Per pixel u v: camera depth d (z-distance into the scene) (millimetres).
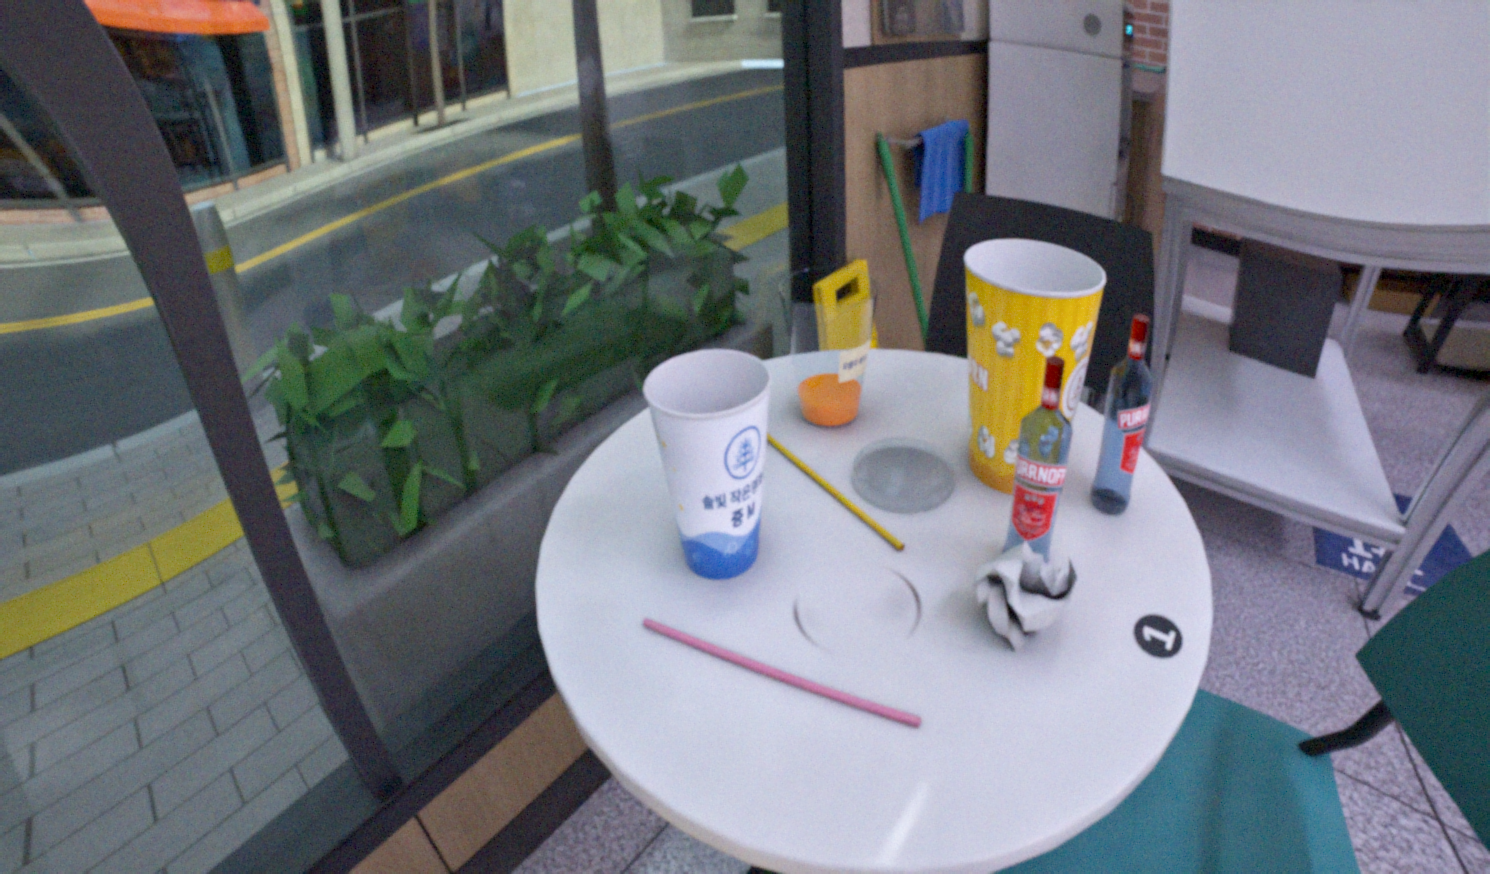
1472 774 456
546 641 491
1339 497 1301
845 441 694
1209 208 1277
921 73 1635
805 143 1414
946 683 444
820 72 1330
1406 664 515
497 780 970
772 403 762
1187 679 411
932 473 641
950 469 645
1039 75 1819
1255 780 592
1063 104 1807
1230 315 2195
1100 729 393
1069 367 543
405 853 829
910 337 1892
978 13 1878
